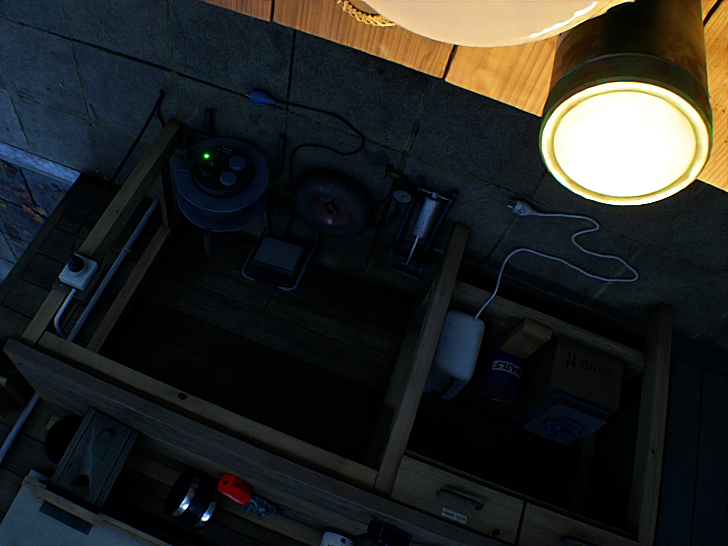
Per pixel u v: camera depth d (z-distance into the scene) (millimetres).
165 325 2097
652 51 280
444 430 2009
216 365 2045
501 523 1379
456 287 1813
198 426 1413
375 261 2145
